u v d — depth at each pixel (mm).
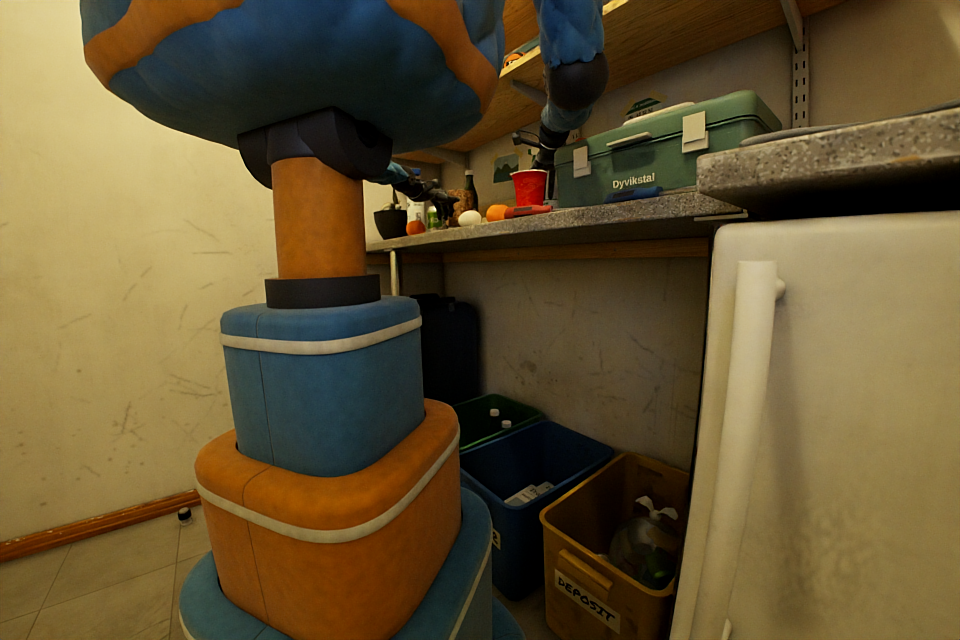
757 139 254
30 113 807
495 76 362
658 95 818
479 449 999
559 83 459
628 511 943
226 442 379
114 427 991
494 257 1354
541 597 807
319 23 219
